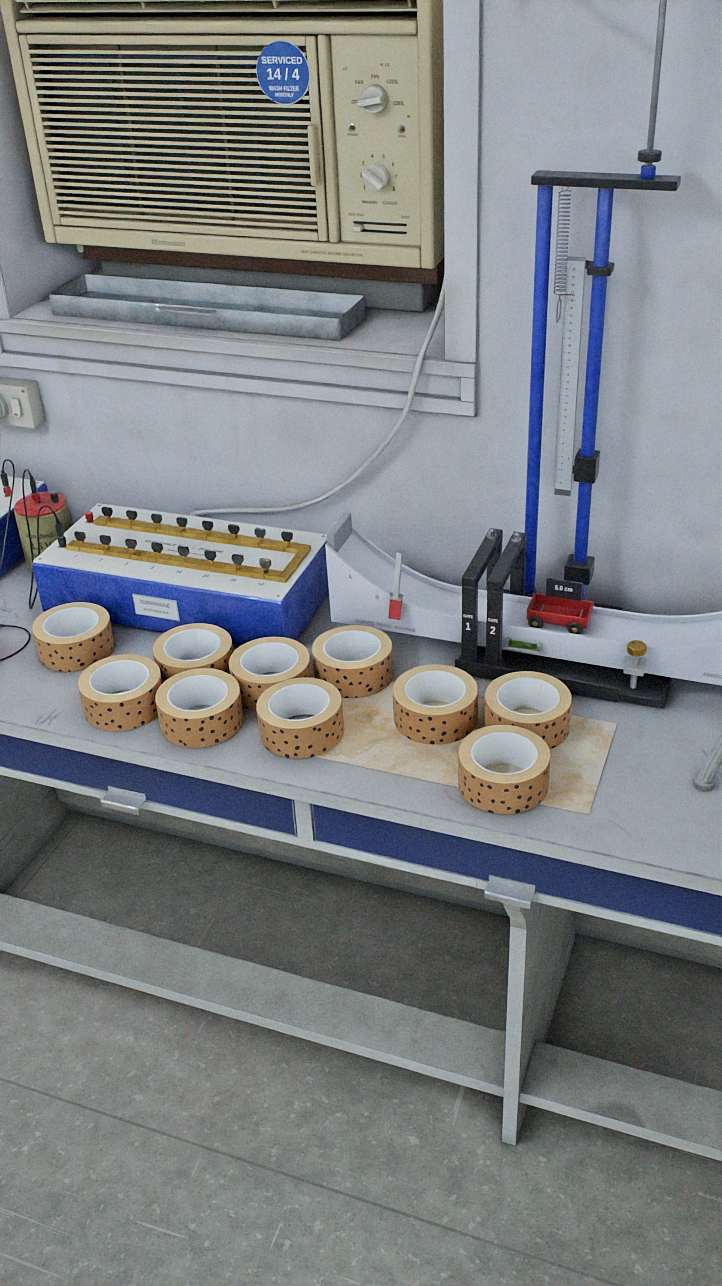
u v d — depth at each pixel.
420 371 1.671
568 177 1.403
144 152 1.772
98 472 2.000
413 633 1.687
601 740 1.521
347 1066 1.981
